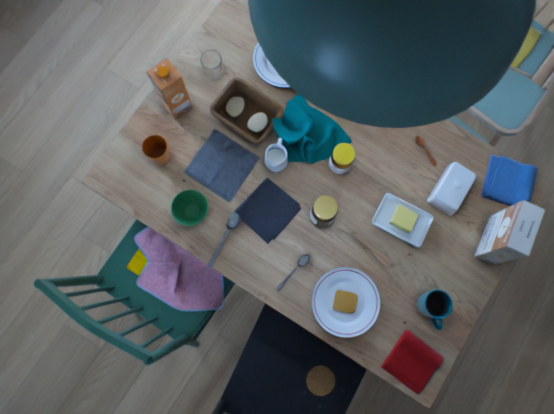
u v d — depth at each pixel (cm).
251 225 158.6
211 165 162.1
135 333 222.1
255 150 164.0
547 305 235.1
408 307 156.5
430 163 166.5
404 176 165.1
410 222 157.6
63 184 233.8
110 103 243.1
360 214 161.6
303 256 157.2
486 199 165.1
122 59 248.1
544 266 238.8
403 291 157.4
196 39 170.8
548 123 254.0
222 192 160.5
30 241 227.7
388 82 59.4
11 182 232.6
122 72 246.7
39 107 240.7
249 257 156.8
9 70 243.6
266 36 64.1
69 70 245.3
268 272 156.2
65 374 217.1
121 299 174.2
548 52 199.0
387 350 153.5
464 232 162.4
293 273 156.6
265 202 160.2
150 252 184.2
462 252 161.0
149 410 216.0
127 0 254.7
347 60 58.8
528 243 139.0
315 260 157.8
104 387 216.9
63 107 241.4
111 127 240.7
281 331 181.6
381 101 61.2
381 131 167.8
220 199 160.1
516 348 230.2
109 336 137.5
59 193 232.8
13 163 234.5
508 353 229.5
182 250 185.0
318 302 153.6
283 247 158.1
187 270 183.7
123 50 249.1
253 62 168.0
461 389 225.1
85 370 217.9
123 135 162.5
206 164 162.0
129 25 252.0
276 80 167.7
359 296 155.7
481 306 157.8
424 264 159.5
